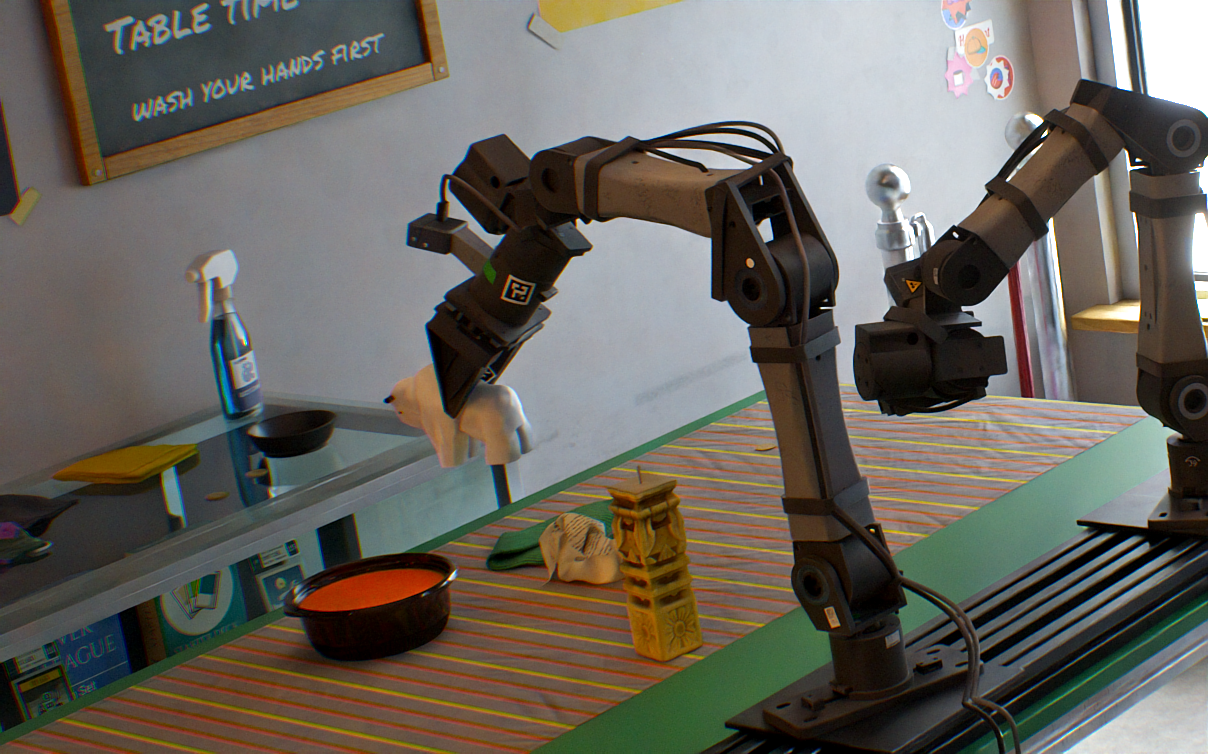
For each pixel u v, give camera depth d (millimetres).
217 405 3791
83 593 3083
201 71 3736
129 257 3673
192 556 3167
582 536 3105
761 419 3616
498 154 2642
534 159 2580
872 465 3362
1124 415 3422
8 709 3534
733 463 3445
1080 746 4728
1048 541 3017
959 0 4986
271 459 3832
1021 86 5138
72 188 3601
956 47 4986
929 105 4936
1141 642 2700
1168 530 2859
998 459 3319
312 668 2931
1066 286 5258
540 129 4228
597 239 4329
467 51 4110
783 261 2429
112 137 3632
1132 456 3264
